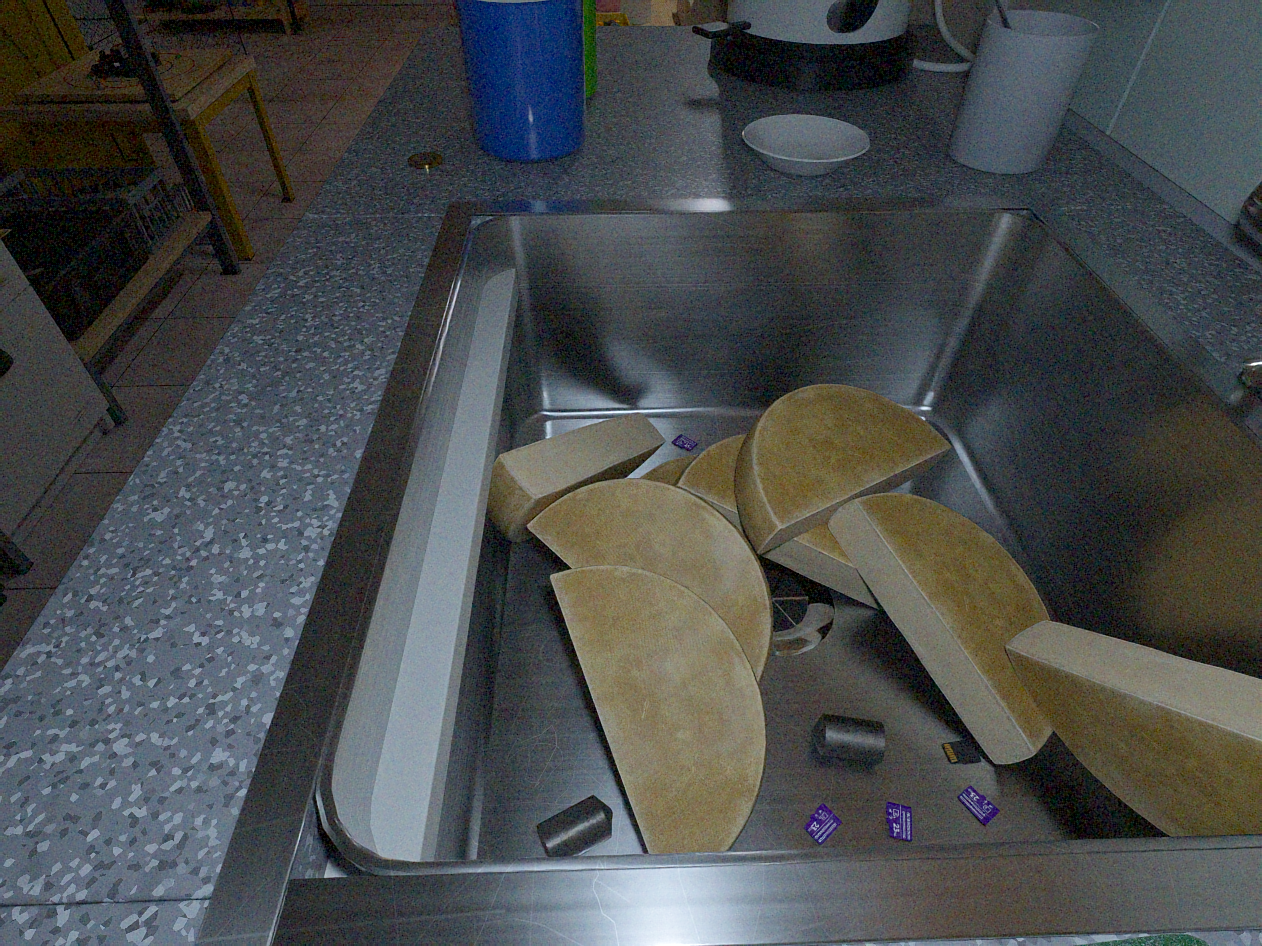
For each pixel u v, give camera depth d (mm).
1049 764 335
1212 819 254
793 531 356
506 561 419
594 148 498
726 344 481
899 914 162
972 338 472
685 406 515
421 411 290
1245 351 325
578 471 367
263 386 305
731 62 607
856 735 326
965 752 338
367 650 215
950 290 460
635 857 171
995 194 445
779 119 497
